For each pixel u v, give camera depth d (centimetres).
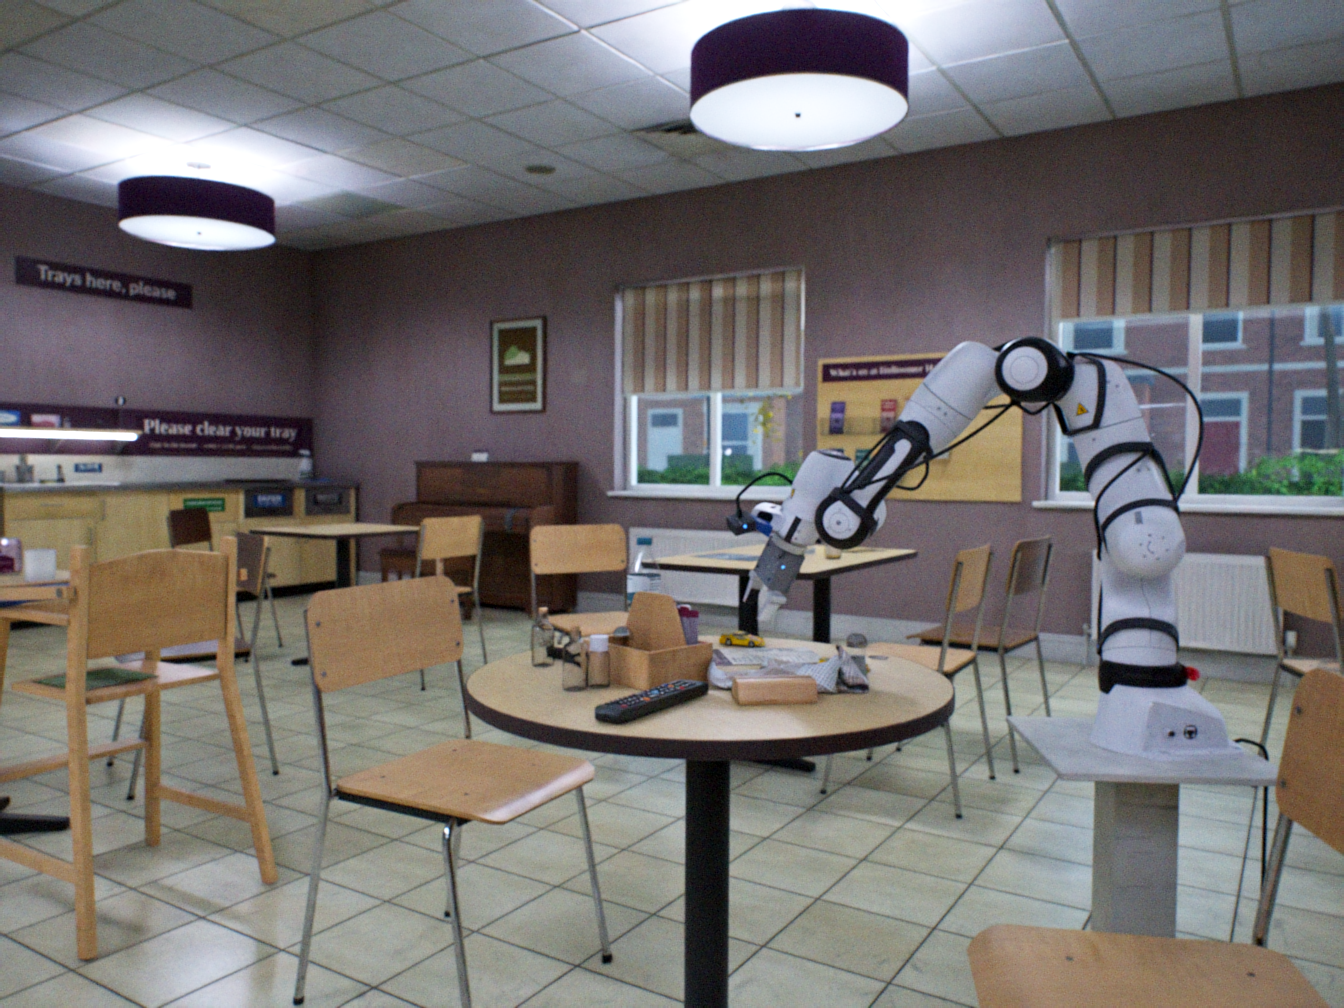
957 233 594.1
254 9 421.2
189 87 509.3
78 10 423.6
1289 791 133.5
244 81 501.3
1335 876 270.1
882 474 171.2
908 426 169.9
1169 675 158.2
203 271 813.6
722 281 683.4
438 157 622.8
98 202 735.6
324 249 892.6
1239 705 465.7
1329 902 253.8
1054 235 565.2
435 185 684.6
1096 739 163.6
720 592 677.3
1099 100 518.5
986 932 140.0
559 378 756.0
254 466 852.5
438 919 240.9
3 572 307.0
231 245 679.2
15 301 696.5
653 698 142.4
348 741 395.0
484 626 678.7
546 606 716.6
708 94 394.1
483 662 554.9
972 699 474.1
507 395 781.9
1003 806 324.2
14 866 270.7
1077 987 124.5
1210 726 158.1
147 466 774.0
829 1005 203.6
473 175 660.3
